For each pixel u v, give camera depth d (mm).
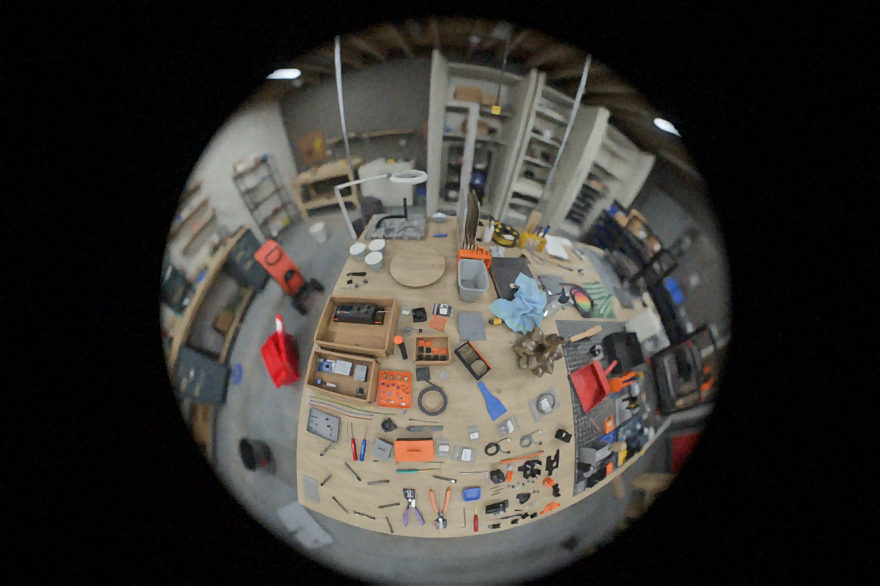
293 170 1878
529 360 556
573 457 410
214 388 546
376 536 446
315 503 233
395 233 987
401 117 1611
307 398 479
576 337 654
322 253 1957
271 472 511
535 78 602
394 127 1752
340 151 1935
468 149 1713
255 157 852
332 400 499
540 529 481
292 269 1152
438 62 575
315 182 2336
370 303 712
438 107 1130
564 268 1011
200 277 540
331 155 1952
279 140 1166
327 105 1097
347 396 475
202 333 654
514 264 900
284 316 1402
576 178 1544
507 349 677
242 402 773
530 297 740
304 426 414
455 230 1090
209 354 727
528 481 376
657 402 463
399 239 998
